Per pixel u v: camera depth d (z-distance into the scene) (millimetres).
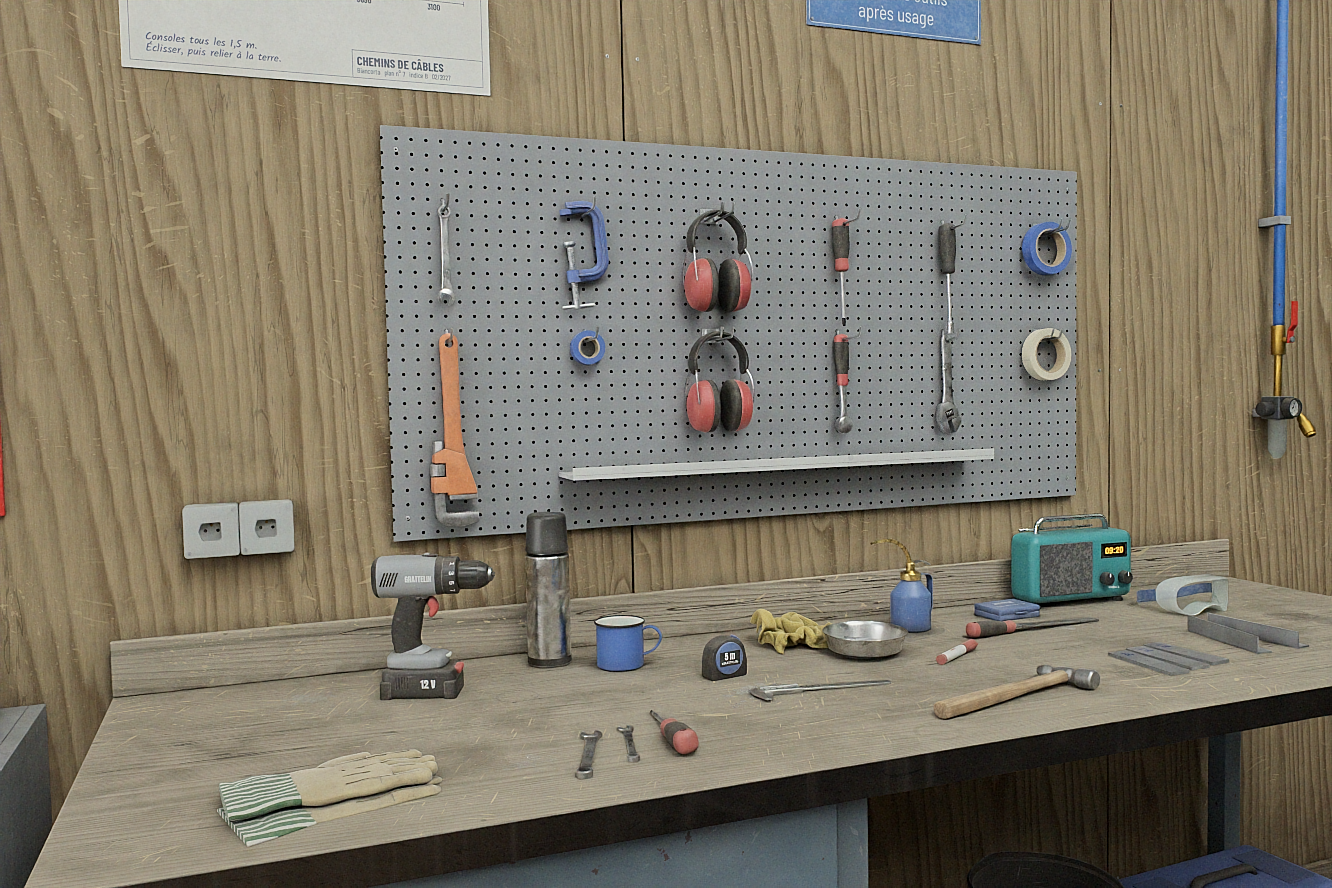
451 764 1385
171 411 1761
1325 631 2007
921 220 2232
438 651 1713
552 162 1947
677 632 2062
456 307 1896
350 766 1316
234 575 1806
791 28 2131
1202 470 2572
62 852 1140
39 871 1095
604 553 2040
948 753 1408
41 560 1703
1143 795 2551
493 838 1194
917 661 1848
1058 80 2369
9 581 1688
